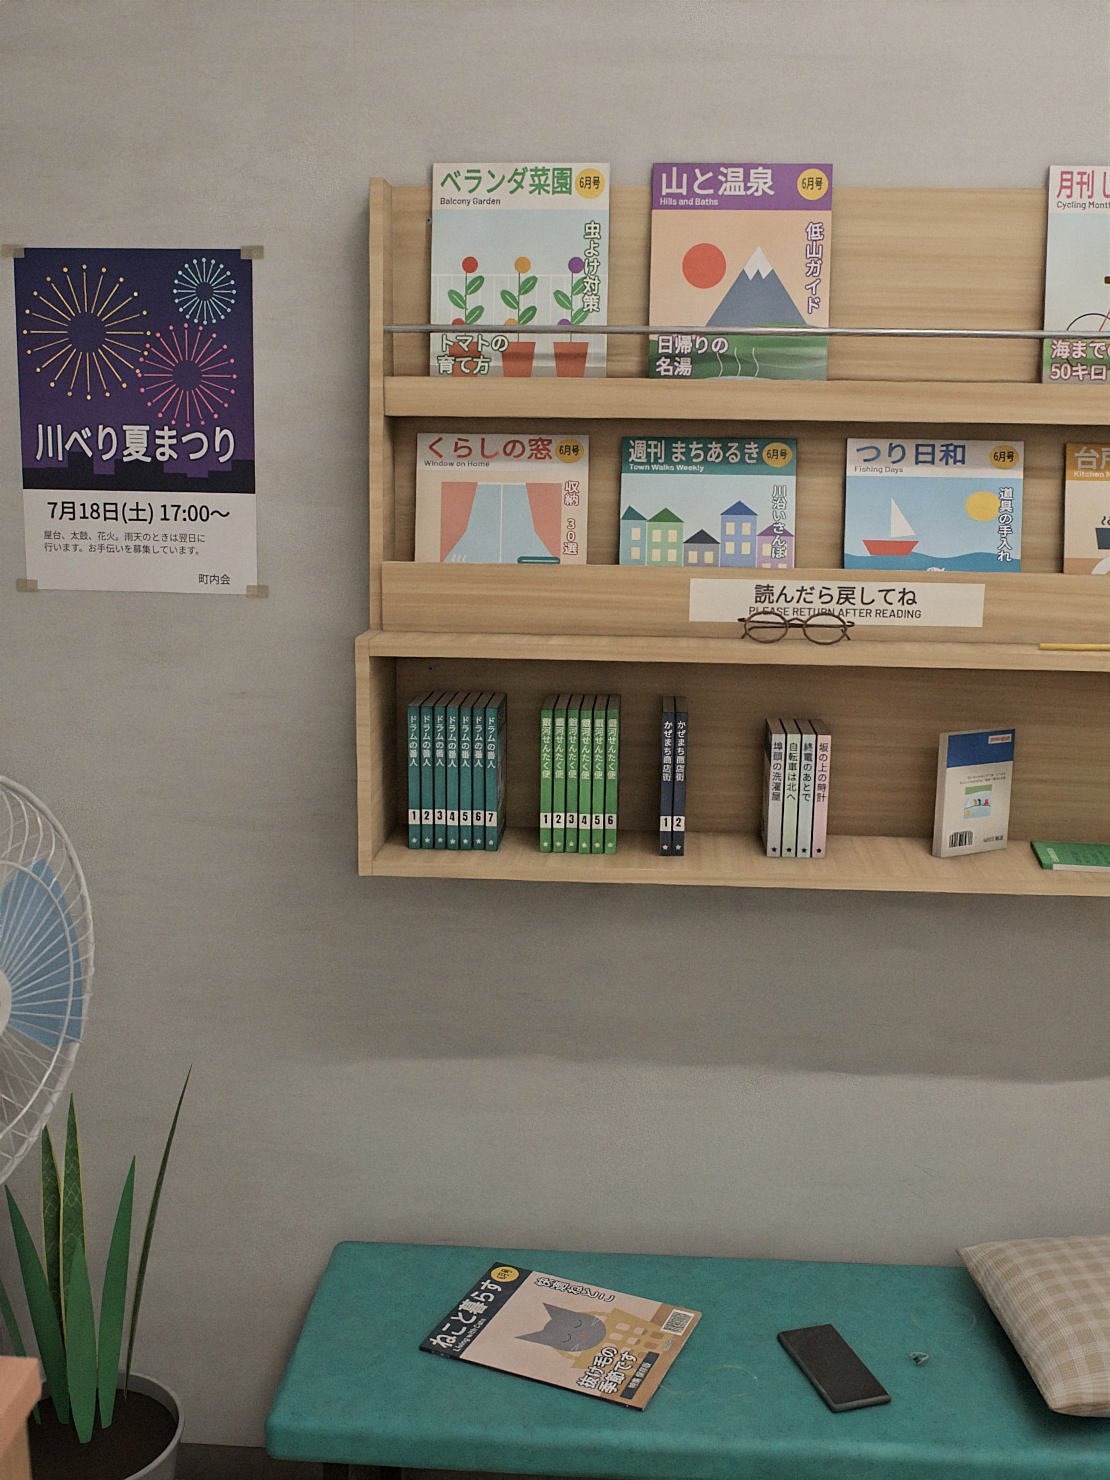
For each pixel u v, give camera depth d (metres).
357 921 1.978
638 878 1.744
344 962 1.991
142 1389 2.010
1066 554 1.783
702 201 1.753
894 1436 1.633
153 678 1.931
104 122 1.797
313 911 1.979
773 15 1.724
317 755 1.937
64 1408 1.856
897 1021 1.957
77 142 1.803
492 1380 1.727
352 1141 2.042
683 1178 2.021
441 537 1.834
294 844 1.963
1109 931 1.915
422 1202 2.053
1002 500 1.790
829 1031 1.966
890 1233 2.018
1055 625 1.739
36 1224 2.100
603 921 1.956
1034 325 1.764
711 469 1.809
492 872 1.754
